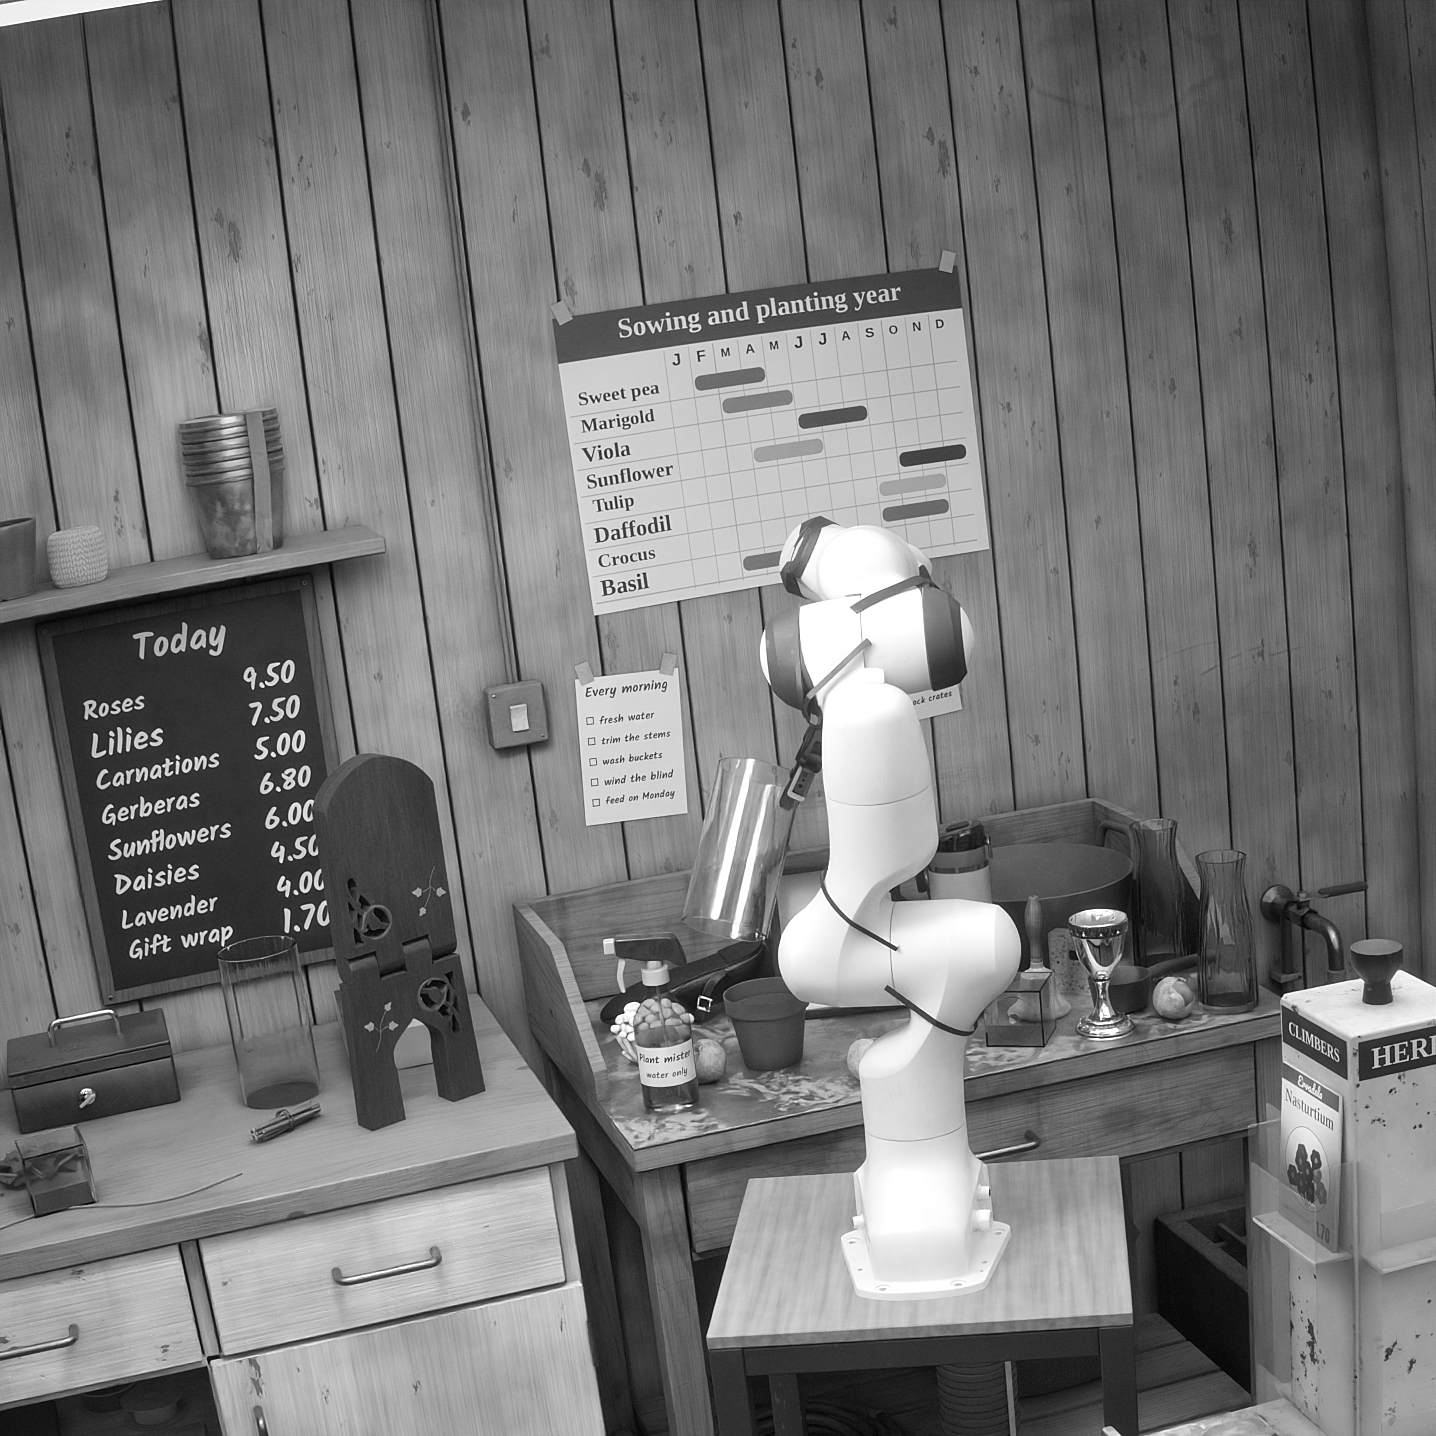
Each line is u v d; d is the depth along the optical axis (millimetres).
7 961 3226
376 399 3141
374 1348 2911
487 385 3181
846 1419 3532
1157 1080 3145
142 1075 3117
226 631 3164
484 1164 2870
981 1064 3081
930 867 3197
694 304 3229
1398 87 3351
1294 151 3419
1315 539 3637
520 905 3405
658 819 3459
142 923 3255
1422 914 3899
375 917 2898
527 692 3303
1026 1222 2738
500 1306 2945
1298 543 3630
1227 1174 3951
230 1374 2863
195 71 2916
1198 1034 3128
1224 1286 3712
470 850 3388
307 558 2990
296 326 3076
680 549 3339
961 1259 2592
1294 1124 1849
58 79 2862
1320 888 3835
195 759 3206
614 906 3457
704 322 3242
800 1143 3014
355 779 2836
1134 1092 3140
